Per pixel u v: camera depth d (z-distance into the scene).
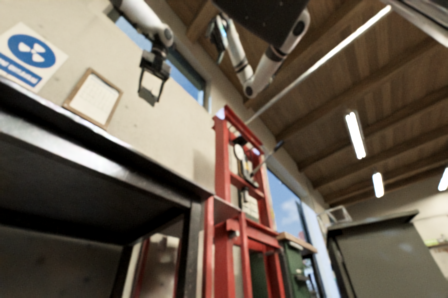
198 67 2.280
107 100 1.028
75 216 0.625
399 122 3.487
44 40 0.879
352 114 2.914
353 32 2.455
